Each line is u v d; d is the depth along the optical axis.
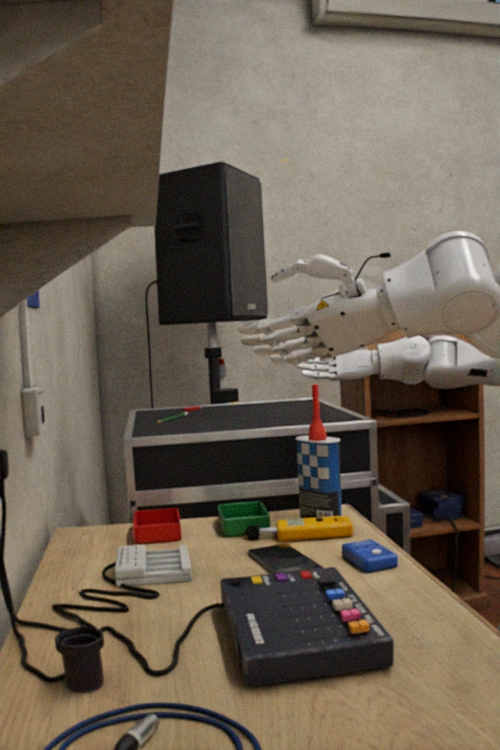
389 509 1.573
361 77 3.217
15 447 1.155
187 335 3.172
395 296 0.741
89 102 0.504
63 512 1.676
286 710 0.684
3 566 0.889
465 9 3.082
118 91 0.486
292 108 3.177
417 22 3.142
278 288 3.221
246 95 3.140
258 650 0.742
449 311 0.719
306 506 1.399
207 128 3.124
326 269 0.763
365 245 3.271
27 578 1.148
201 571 1.132
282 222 3.205
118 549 1.171
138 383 3.152
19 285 1.025
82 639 0.766
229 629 0.898
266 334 0.819
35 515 1.289
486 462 3.438
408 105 3.261
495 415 3.429
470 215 3.343
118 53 0.413
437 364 1.512
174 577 1.081
